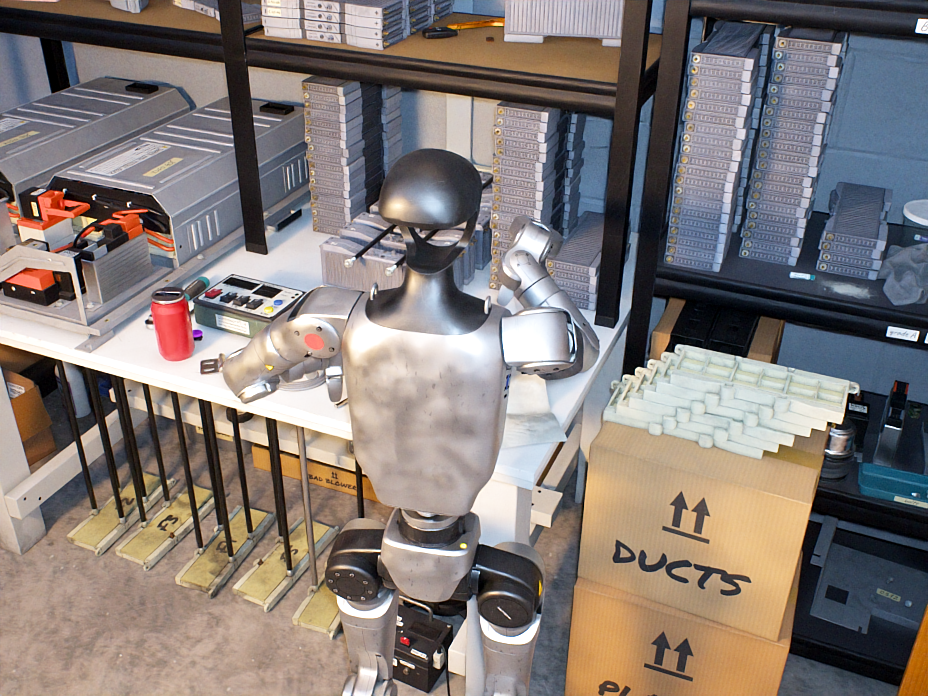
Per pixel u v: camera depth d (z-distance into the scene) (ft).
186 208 6.603
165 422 9.539
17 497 7.568
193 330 6.043
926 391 7.257
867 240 5.682
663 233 6.345
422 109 7.805
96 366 5.937
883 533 7.982
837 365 7.440
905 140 6.484
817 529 7.819
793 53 5.376
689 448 5.573
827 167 6.768
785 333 7.484
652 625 5.993
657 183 5.637
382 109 7.436
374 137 7.463
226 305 6.021
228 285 6.251
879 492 6.079
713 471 5.394
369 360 3.890
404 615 6.963
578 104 5.619
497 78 5.744
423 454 4.088
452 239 6.571
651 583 5.898
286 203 7.655
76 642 7.155
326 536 8.028
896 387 6.641
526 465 4.999
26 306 6.164
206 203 6.811
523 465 4.999
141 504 7.968
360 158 7.197
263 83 8.290
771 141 5.643
